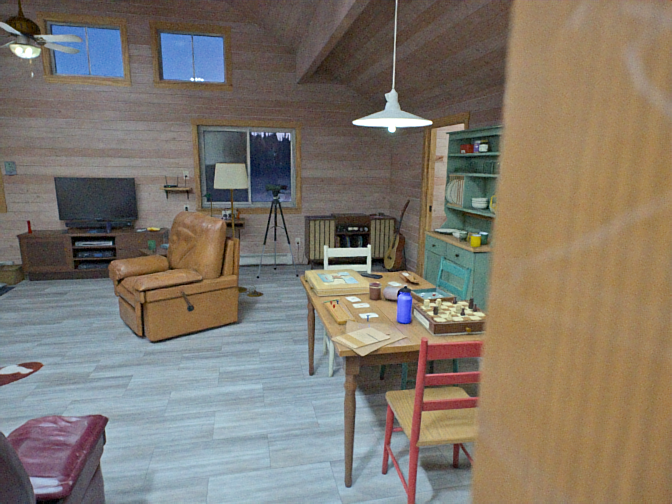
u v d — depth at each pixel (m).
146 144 5.948
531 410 0.192
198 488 2.090
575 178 0.162
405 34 3.935
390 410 2.098
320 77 6.254
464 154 4.050
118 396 2.897
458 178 4.216
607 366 0.150
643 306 0.136
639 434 0.139
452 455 2.353
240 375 3.206
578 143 0.160
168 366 3.331
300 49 5.662
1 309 4.547
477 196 4.131
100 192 5.831
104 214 5.898
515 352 0.202
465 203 4.119
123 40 5.622
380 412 2.752
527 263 0.191
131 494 2.046
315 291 2.718
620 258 0.144
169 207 6.180
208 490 2.078
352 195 6.716
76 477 1.433
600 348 0.153
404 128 6.138
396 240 5.909
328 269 3.437
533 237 0.187
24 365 3.306
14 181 5.702
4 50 5.385
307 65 5.143
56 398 2.862
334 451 2.372
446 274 4.062
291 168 6.536
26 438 1.585
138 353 3.549
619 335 0.145
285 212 6.535
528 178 0.188
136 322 3.748
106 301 4.852
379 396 2.941
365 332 2.055
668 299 0.128
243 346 3.713
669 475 0.129
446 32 3.530
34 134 5.640
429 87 4.769
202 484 2.116
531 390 0.191
